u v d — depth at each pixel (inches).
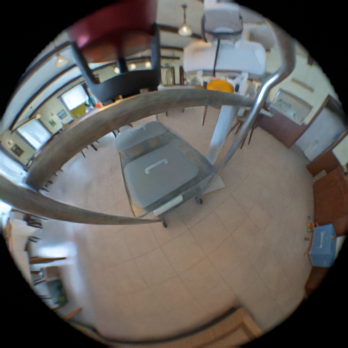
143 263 20.32
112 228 26.94
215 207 30.60
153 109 2.33
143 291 13.86
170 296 13.13
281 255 12.72
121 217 6.70
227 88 4.31
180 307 10.14
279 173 36.26
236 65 2.74
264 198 29.43
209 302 10.34
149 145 20.08
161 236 26.01
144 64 95.69
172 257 21.75
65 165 56.04
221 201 31.67
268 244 17.95
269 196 29.45
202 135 58.37
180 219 29.19
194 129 63.86
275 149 51.08
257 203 28.83
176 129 64.69
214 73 4.33
